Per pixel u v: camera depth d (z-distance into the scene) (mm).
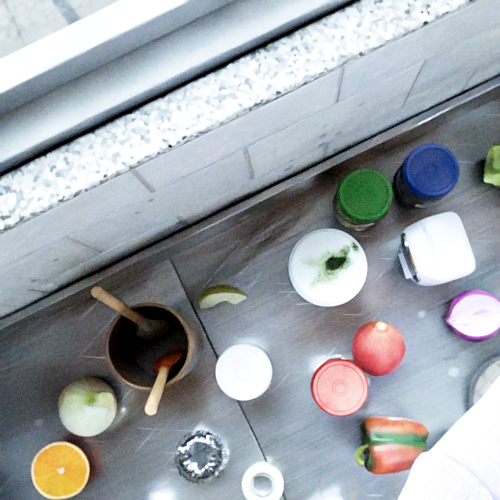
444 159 908
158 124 595
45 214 608
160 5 548
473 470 534
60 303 954
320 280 854
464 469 531
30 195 595
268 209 1012
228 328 1003
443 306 989
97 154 595
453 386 976
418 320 989
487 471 534
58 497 955
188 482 982
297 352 994
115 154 595
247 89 594
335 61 593
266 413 986
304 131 748
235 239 1017
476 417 573
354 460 972
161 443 990
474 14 633
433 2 594
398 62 666
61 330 1016
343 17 597
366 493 966
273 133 700
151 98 601
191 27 585
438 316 988
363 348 924
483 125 1015
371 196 907
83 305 1019
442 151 910
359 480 969
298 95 620
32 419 1004
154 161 608
